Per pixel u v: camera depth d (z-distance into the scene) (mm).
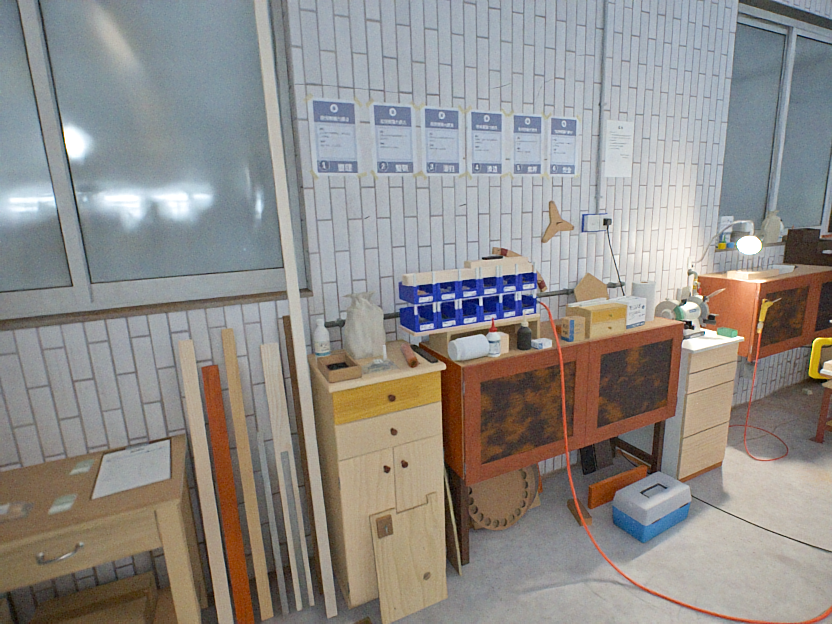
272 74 1532
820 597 1740
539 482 2483
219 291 1786
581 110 2278
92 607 1502
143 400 1648
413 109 1893
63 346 1512
